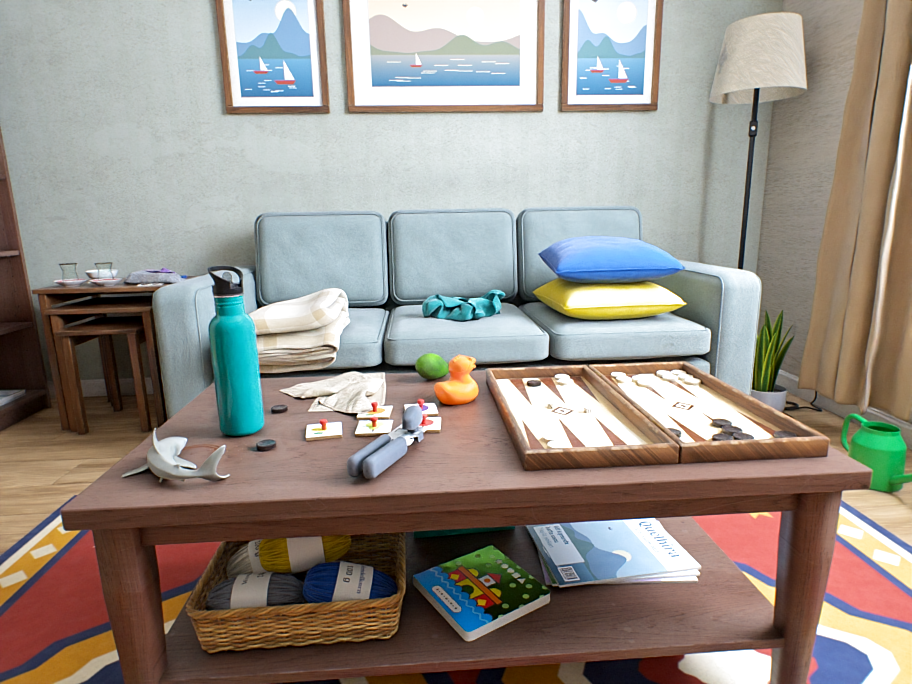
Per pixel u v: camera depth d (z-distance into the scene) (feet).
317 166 8.305
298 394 3.835
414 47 8.009
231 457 2.873
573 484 2.517
